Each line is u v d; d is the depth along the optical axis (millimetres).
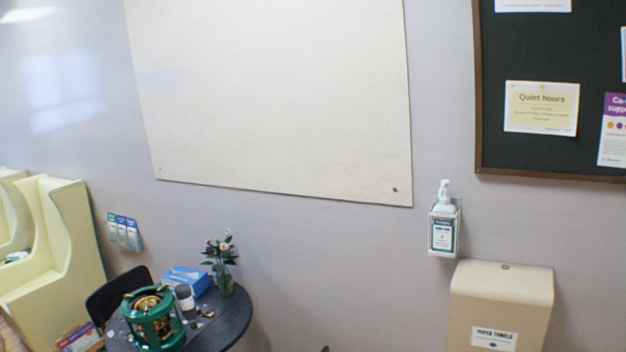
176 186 1917
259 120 1508
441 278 1353
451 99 1135
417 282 1409
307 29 1281
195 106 1656
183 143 1773
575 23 875
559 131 988
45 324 2157
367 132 1303
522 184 1107
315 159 1441
